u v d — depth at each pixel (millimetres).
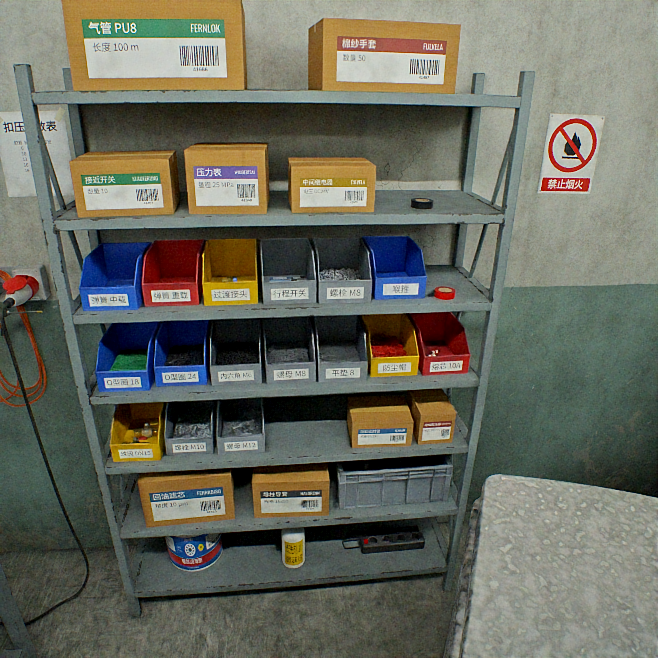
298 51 1524
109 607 1965
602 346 2098
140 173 1300
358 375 1619
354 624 1930
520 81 1303
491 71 1609
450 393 1972
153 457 1659
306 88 1570
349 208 1399
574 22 1572
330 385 1603
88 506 2132
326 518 1831
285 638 1874
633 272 1971
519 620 900
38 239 1661
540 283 1943
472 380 1649
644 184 1825
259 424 1809
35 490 2069
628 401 2237
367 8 1496
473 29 1551
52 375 1866
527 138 1710
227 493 1765
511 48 1586
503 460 2290
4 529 2135
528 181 1772
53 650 1795
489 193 1775
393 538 2082
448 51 1269
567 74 1637
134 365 1638
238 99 1231
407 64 1266
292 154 1647
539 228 1850
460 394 2112
